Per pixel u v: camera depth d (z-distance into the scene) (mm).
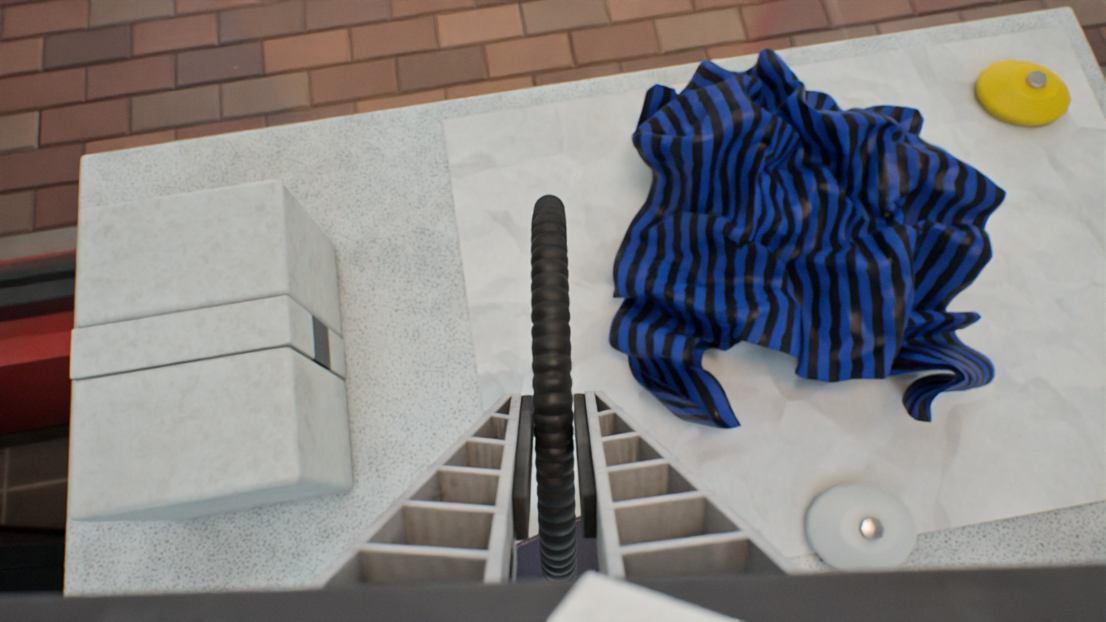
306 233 360
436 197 424
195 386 304
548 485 112
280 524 368
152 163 432
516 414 110
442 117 440
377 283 408
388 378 391
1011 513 366
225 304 317
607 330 397
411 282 408
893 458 375
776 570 71
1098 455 374
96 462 295
